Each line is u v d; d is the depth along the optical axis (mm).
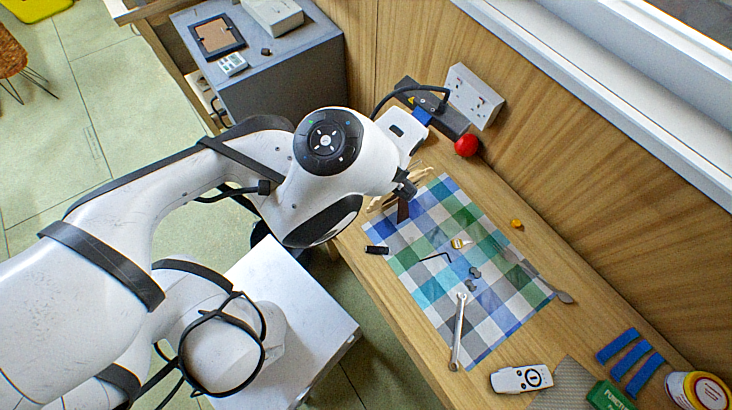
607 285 711
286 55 1109
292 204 330
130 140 2018
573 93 529
